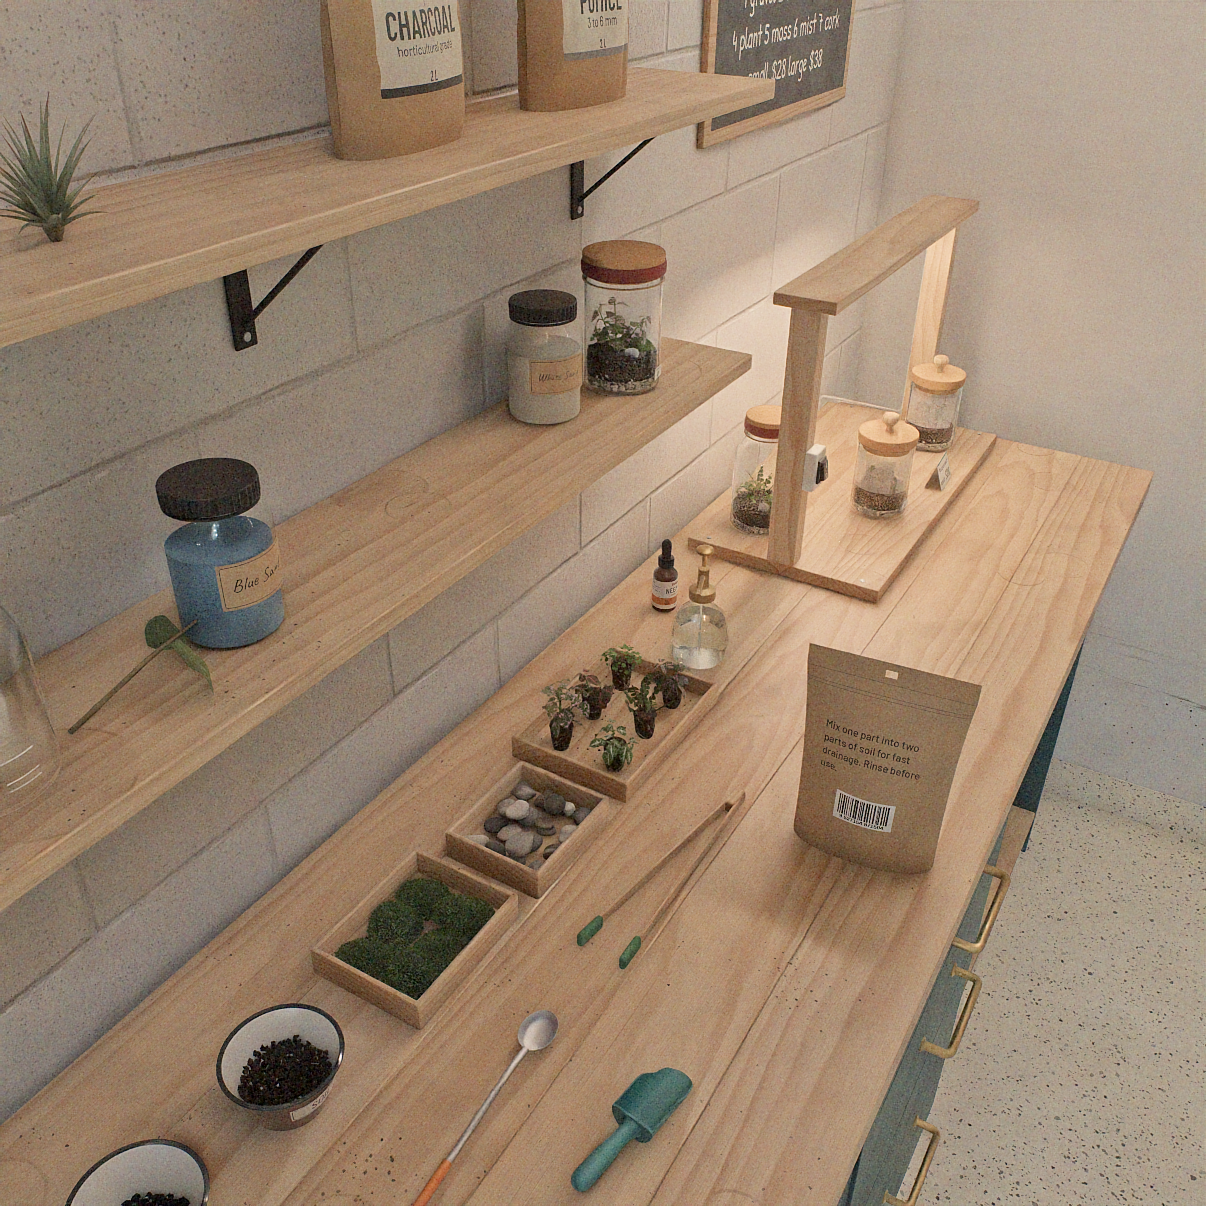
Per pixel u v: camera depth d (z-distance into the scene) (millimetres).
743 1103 995
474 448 1219
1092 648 2516
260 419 1018
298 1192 923
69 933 993
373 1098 995
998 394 2368
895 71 2182
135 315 876
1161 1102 2040
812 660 1175
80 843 731
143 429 912
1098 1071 2092
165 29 830
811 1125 978
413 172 868
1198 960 2311
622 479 1668
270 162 892
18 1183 927
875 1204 1459
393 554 1026
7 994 953
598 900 1191
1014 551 1828
